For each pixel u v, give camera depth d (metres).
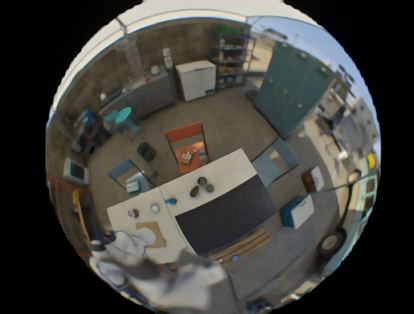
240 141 1.951
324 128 2.430
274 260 0.996
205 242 0.687
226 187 0.895
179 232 0.718
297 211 1.098
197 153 1.317
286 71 1.069
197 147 1.350
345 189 1.418
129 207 0.752
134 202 0.781
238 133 2.024
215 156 1.814
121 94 1.306
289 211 1.172
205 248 0.660
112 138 1.921
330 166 1.791
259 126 2.129
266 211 0.803
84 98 0.817
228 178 0.928
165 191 0.856
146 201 0.802
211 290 0.703
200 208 0.814
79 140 1.066
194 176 0.926
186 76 1.718
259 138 2.000
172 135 1.072
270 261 0.999
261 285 0.674
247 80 3.020
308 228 1.196
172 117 2.153
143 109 1.845
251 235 0.938
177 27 0.900
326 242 0.718
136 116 1.872
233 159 1.002
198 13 0.626
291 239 1.160
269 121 2.146
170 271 0.647
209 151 1.848
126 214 0.714
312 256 0.758
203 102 2.368
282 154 1.080
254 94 2.552
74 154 1.041
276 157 1.844
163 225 0.727
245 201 0.845
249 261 1.054
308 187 1.493
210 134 1.990
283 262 0.926
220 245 0.676
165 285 0.073
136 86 1.364
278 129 1.964
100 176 1.497
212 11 0.611
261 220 0.769
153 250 0.596
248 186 0.900
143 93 1.534
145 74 1.493
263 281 0.739
